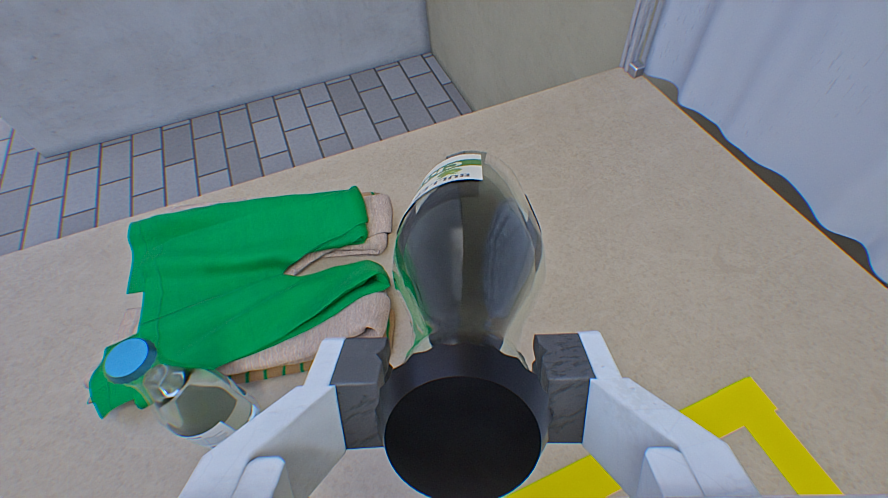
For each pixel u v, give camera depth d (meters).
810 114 0.551
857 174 0.514
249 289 0.522
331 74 2.136
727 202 0.597
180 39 1.791
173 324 0.506
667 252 0.557
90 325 0.537
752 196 0.601
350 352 0.099
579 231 0.582
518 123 0.709
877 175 0.493
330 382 0.091
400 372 0.081
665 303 0.517
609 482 0.415
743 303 0.512
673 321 0.504
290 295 0.511
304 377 0.487
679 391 0.459
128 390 0.455
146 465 0.444
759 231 0.568
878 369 0.464
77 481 0.439
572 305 0.521
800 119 0.563
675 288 0.527
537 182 0.634
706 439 0.075
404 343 0.504
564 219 0.594
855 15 0.470
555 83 1.243
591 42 1.034
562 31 1.127
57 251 0.604
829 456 0.420
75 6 1.596
